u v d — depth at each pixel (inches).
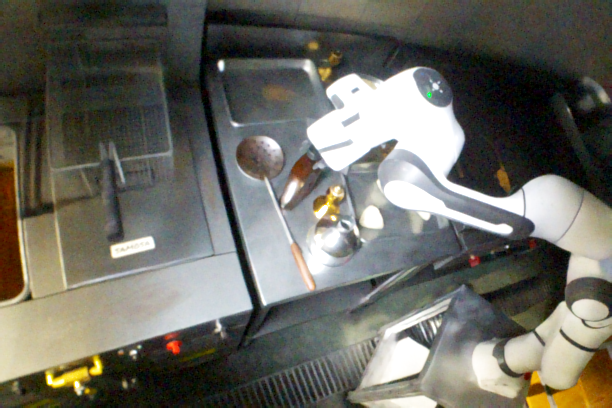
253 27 33.72
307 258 35.13
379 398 54.51
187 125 31.69
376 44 44.34
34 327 20.59
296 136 38.23
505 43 56.27
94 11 21.09
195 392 52.22
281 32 36.08
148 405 47.65
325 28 38.99
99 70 24.50
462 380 46.55
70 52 22.78
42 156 23.38
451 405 44.60
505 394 49.05
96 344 22.97
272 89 38.13
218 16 31.82
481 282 91.92
